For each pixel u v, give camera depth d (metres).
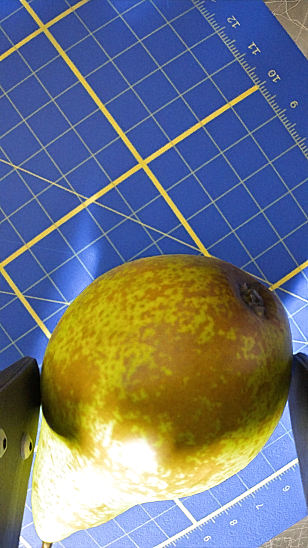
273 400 0.128
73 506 0.151
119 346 0.124
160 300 0.126
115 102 0.170
